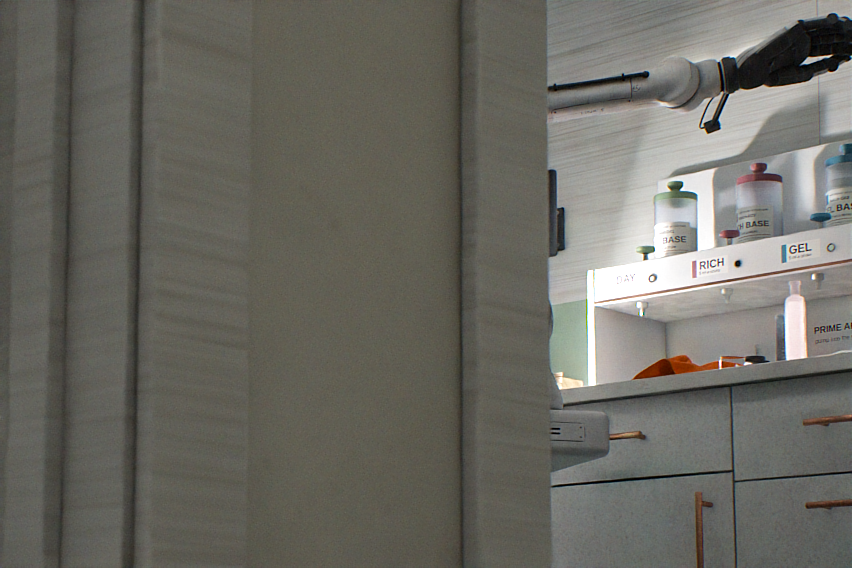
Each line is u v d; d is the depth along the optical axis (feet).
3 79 3.710
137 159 3.437
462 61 4.015
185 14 3.480
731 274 13.840
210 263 3.460
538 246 4.053
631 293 14.409
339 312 3.725
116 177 3.444
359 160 3.802
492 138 3.992
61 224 3.513
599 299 14.602
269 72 3.668
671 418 12.824
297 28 3.728
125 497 3.344
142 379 3.366
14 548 3.468
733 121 15.083
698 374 12.641
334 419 3.688
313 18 3.759
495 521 3.881
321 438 3.661
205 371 3.427
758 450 12.355
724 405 12.560
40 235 3.514
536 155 4.078
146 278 3.388
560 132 16.227
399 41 3.911
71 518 3.428
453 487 3.883
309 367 3.659
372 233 3.806
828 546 11.956
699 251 14.045
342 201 3.761
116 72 3.475
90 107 3.516
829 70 12.382
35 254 3.518
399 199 3.865
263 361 3.585
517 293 3.995
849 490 11.900
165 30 3.446
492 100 4.004
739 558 12.366
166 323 3.380
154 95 3.427
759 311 14.619
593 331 14.608
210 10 3.521
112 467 3.366
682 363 12.856
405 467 3.800
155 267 3.380
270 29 3.681
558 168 16.199
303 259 3.677
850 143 13.878
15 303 3.544
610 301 14.528
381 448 3.762
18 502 3.474
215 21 3.526
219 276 3.471
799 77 12.326
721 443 12.545
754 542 12.305
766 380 12.348
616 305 14.590
